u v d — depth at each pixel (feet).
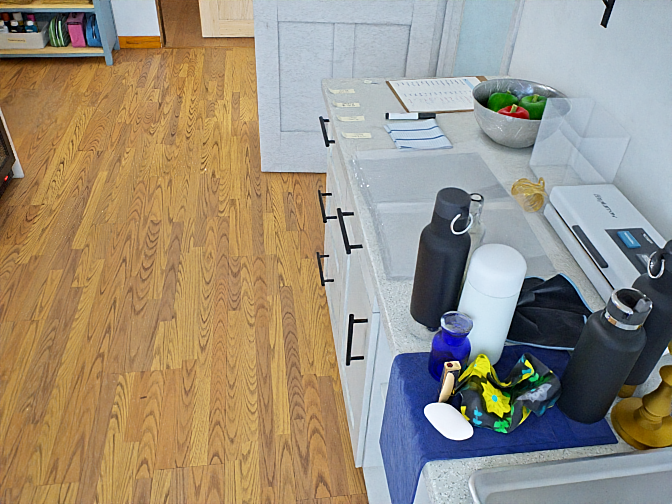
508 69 6.134
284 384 6.514
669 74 3.768
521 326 3.125
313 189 9.632
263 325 7.204
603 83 4.487
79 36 13.058
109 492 5.470
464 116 5.201
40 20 13.573
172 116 11.501
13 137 10.630
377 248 3.686
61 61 13.461
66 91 12.221
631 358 2.387
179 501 5.426
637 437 2.620
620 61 4.265
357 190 4.200
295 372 6.651
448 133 4.937
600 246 3.379
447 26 8.599
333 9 8.286
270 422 6.124
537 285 3.310
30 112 11.422
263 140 9.584
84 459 5.722
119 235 8.498
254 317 7.305
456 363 2.570
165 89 12.469
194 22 15.896
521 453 2.585
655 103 3.915
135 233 8.548
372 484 5.212
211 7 14.488
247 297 7.581
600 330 2.399
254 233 8.648
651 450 2.526
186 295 7.570
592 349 2.436
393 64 8.861
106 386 6.409
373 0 8.219
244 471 5.682
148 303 7.432
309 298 7.607
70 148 10.394
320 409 6.272
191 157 10.297
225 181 9.728
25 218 8.739
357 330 4.999
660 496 2.446
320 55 8.749
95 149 10.398
